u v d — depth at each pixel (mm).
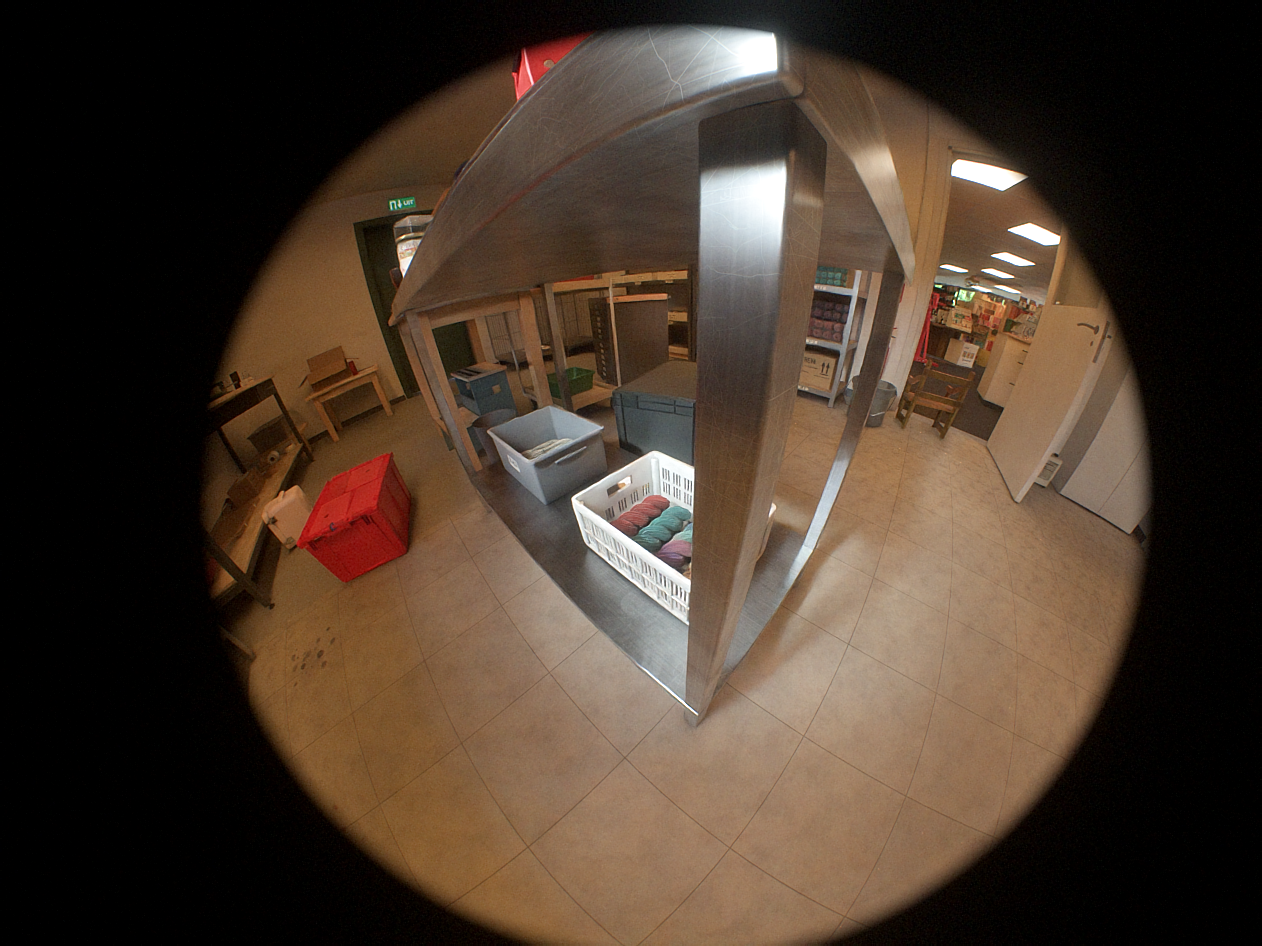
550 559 755
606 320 1857
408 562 962
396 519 1010
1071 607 652
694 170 104
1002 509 1151
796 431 1780
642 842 396
